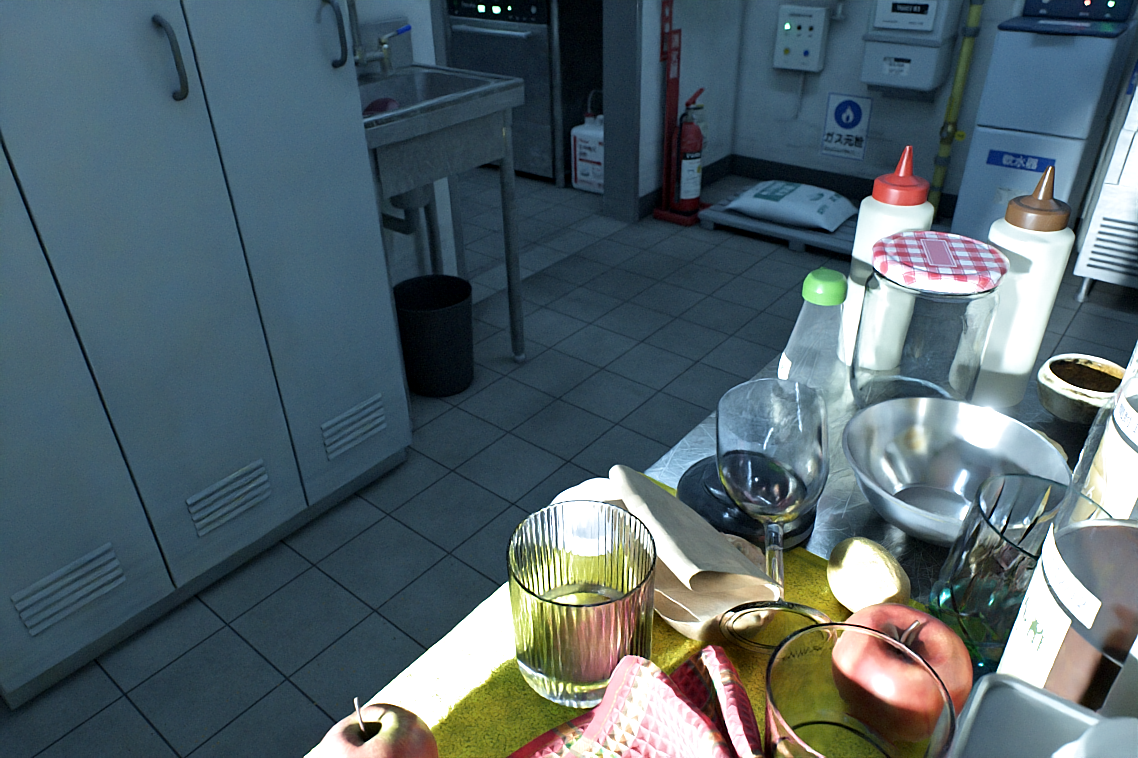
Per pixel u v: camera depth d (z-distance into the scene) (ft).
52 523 4.309
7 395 3.938
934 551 1.879
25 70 3.579
